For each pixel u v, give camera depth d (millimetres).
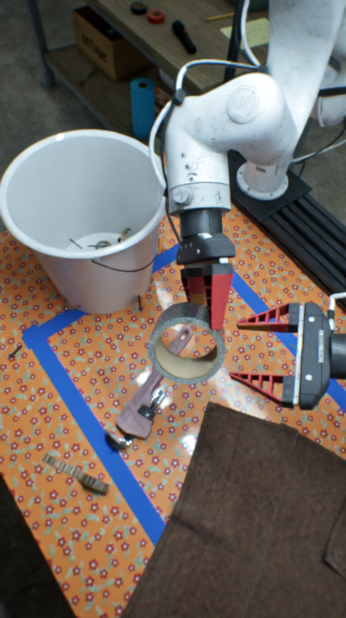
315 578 615
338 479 686
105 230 906
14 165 647
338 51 613
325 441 720
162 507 654
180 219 473
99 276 656
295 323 463
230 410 733
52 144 684
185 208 449
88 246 861
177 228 932
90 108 2142
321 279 853
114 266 641
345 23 580
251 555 614
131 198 799
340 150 2382
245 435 714
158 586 598
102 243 896
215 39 1347
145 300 837
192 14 1417
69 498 652
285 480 671
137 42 1360
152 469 681
